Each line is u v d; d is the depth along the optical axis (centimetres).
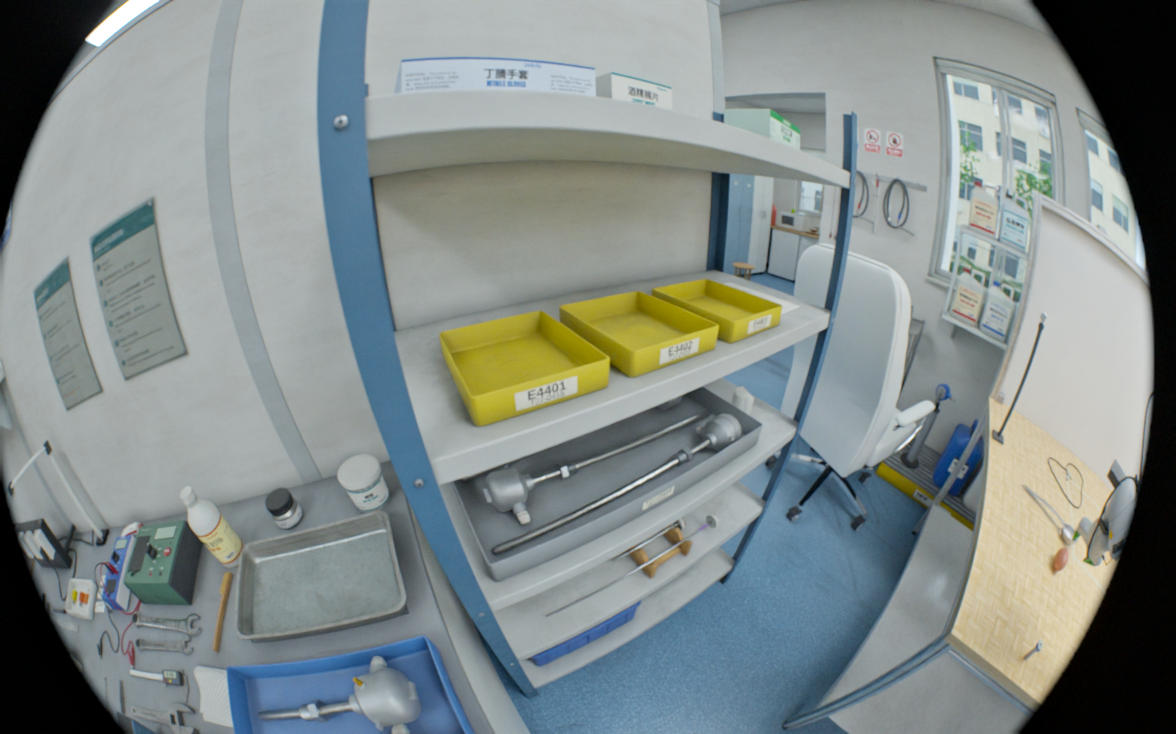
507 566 50.5
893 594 77.0
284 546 46.5
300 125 39.9
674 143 33.8
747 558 129.6
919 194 129.5
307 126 40.7
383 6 36.0
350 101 17.5
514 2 46.1
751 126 52.8
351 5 13.5
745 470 74.0
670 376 46.5
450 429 37.5
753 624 101.6
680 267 93.7
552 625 70.3
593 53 58.3
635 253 84.6
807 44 146.9
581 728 73.6
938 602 63.3
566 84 33.1
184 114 24.8
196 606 28.9
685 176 82.6
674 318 59.7
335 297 55.5
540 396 39.8
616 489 69.7
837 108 154.6
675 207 84.9
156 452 40.0
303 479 63.2
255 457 55.6
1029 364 45.3
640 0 55.5
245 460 54.4
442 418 39.3
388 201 54.0
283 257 47.7
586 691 86.3
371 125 19.4
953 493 113.5
